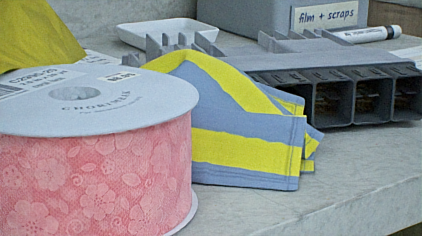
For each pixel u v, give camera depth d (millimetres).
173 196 420
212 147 490
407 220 511
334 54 636
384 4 1134
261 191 477
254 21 861
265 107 528
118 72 478
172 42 812
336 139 568
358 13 897
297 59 618
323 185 487
